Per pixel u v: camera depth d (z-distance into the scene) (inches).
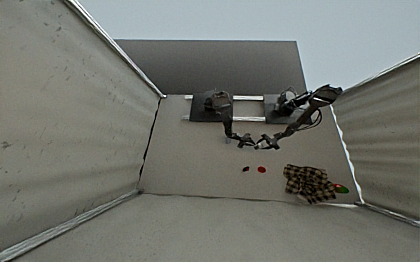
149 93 36.91
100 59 21.13
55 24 15.23
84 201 19.80
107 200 24.32
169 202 27.11
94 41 20.15
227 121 26.58
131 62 26.84
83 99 19.04
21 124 13.07
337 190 29.09
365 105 30.62
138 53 97.02
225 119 26.08
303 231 18.67
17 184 12.97
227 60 90.93
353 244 16.71
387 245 16.86
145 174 34.01
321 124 37.59
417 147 22.32
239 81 83.40
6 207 12.42
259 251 14.61
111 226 18.53
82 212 19.75
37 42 13.99
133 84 29.64
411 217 22.63
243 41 97.93
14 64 12.49
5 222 12.30
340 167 32.95
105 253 13.49
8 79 12.20
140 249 14.31
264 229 19.11
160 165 34.76
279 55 90.98
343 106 35.94
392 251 15.67
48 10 14.71
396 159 24.89
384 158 26.72
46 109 14.91
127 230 17.57
